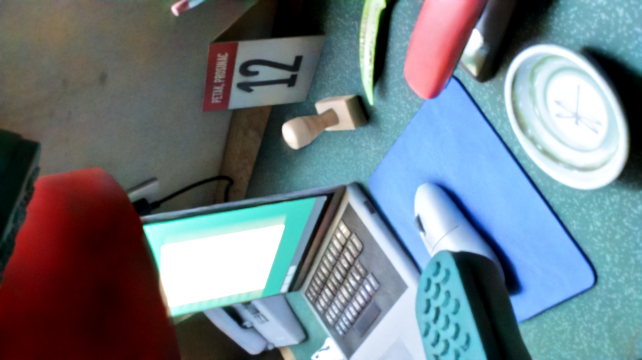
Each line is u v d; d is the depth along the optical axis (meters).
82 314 0.203
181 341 2.016
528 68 0.507
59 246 0.214
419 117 0.667
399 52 0.656
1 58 0.698
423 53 0.521
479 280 0.146
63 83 0.788
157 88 0.904
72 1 0.686
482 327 0.136
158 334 0.207
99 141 0.936
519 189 0.593
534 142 0.531
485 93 0.583
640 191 0.494
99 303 0.205
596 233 0.546
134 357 0.203
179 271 0.910
